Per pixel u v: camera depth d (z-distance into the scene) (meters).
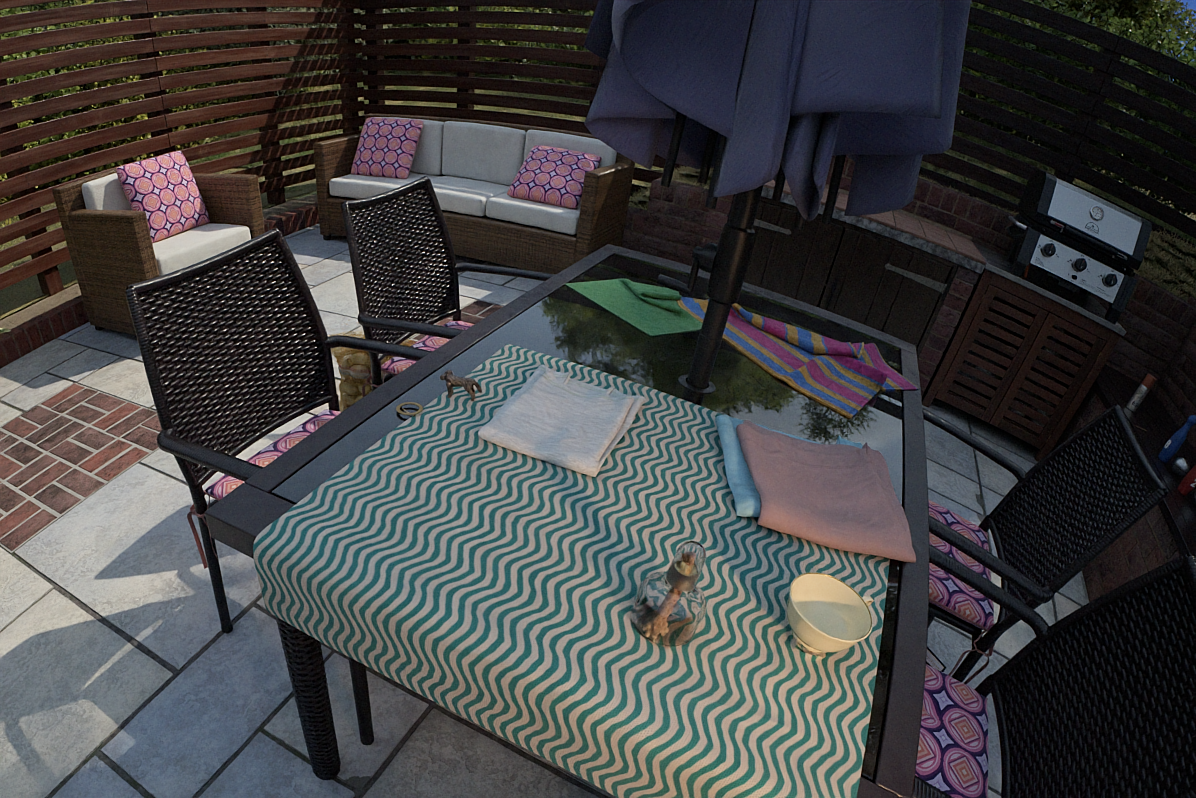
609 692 0.595
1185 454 1.494
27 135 2.575
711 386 0.990
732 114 0.588
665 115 0.685
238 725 1.458
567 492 0.797
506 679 0.633
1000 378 2.255
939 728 0.836
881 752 0.537
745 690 0.593
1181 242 1.697
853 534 0.704
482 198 3.088
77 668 1.578
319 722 1.180
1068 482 0.916
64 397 2.551
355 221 1.372
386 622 0.691
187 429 1.194
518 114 3.752
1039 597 0.826
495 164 3.251
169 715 1.479
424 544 0.738
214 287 1.146
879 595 0.671
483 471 0.828
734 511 0.772
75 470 2.165
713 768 0.541
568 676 0.608
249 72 3.374
